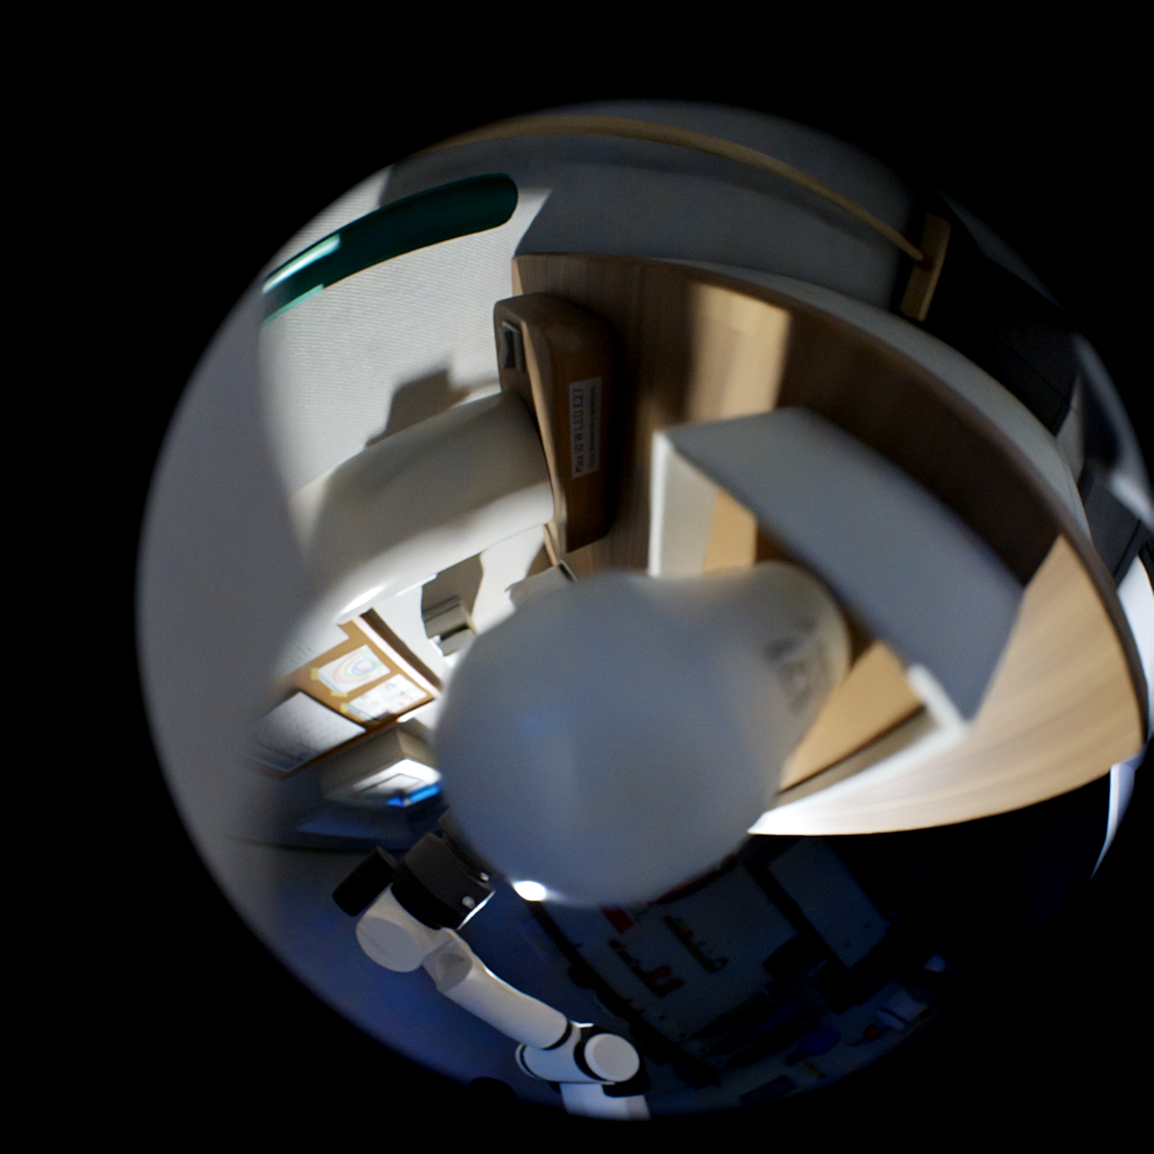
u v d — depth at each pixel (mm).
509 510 201
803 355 73
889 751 53
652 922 1785
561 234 180
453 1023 657
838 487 59
